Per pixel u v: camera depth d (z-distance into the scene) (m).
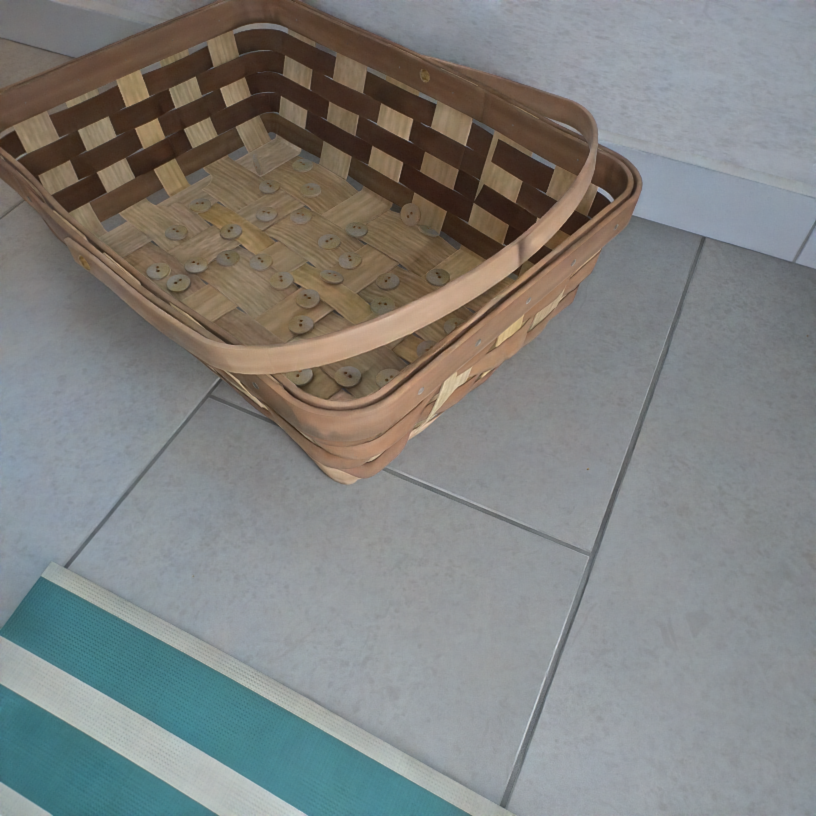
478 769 0.380
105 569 0.448
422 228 0.635
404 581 0.445
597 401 0.532
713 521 0.472
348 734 0.384
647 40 0.555
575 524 0.470
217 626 0.426
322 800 0.365
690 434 0.515
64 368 0.548
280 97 0.710
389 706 0.399
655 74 0.571
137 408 0.525
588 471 0.495
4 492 0.481
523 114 0.530
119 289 0.415
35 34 0.837
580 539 0.463
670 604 0.437
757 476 0.493
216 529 0.466
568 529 0.467
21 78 0.812
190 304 0.585
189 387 0.537
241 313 0.580
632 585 0.444
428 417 0.469
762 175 0.589
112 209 0.647
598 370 0.551
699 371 0.551
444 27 0.621
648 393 0.539
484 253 0.613
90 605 0.423
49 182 0.606
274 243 0.635
